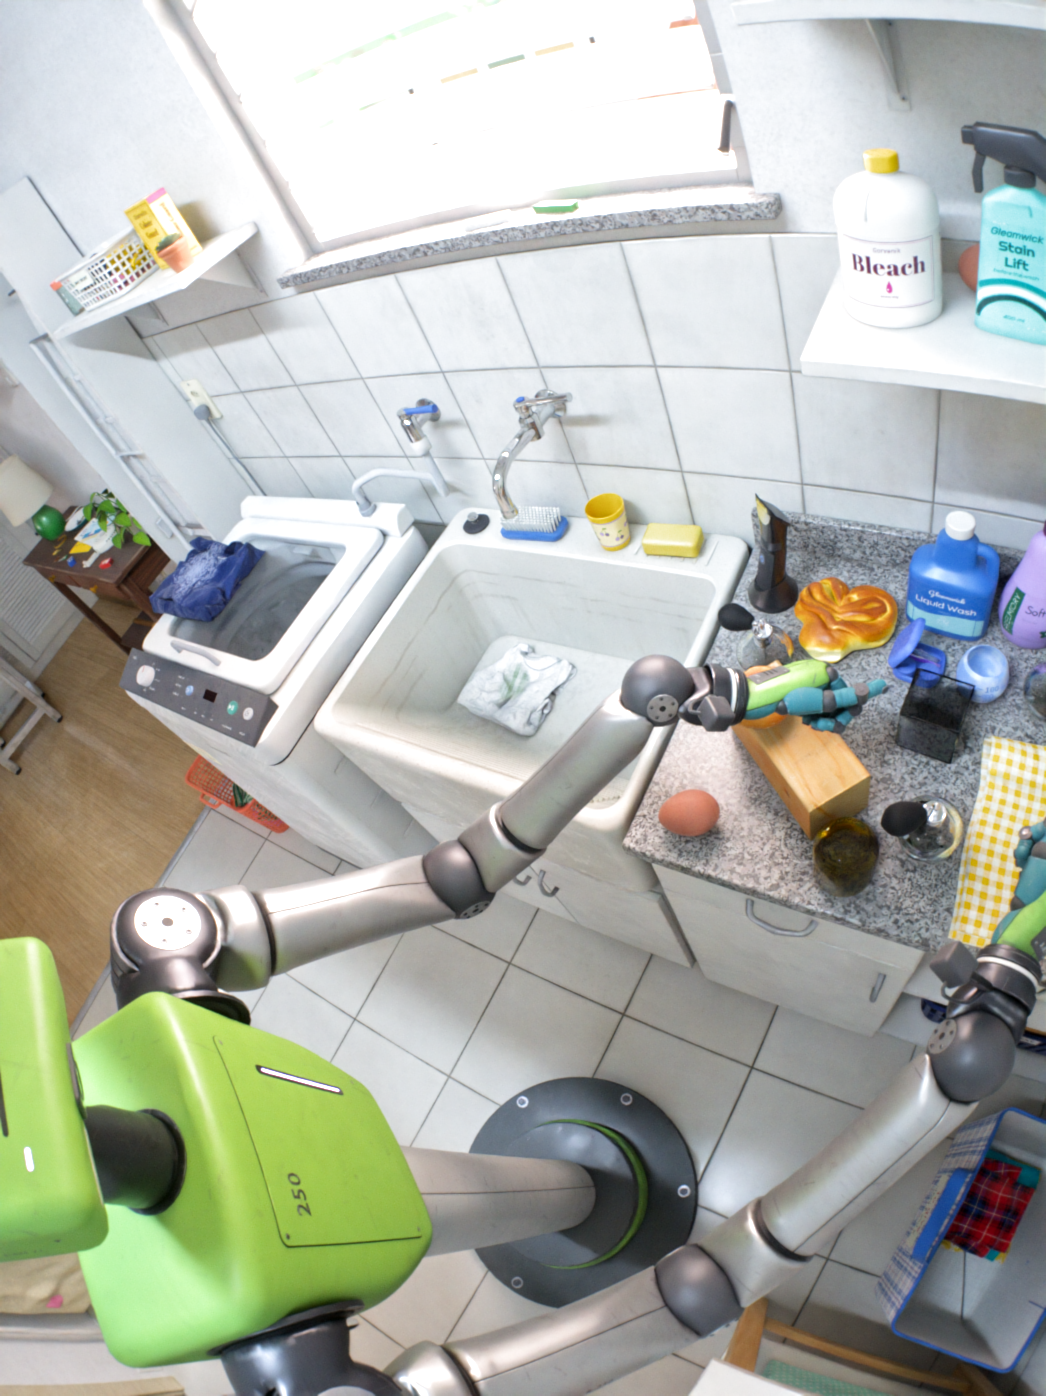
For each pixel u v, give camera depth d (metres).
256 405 1.526
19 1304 1.167
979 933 0.717
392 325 1.143
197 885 2.336
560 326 0.998
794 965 1.141
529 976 1.788
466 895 0.815
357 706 1.355
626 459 1.173
